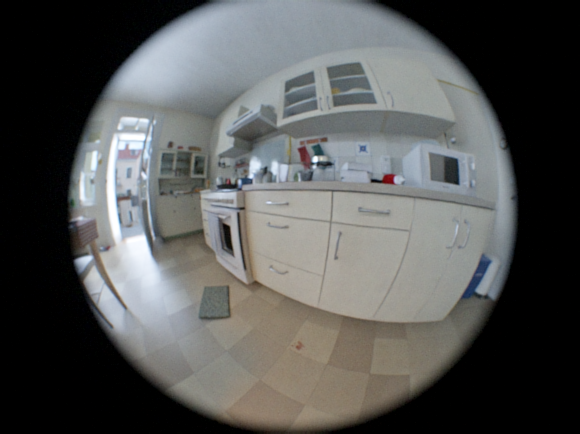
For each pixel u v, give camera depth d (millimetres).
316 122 793
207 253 1364
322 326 523
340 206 494
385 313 380
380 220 409
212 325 425
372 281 434
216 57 538
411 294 311
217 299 652
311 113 712
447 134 327
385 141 723
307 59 834
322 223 545
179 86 735
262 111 809
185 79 667
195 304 539
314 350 351
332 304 554
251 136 1235
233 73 973
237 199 763
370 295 437
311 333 476
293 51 689
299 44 559
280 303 748
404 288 339
